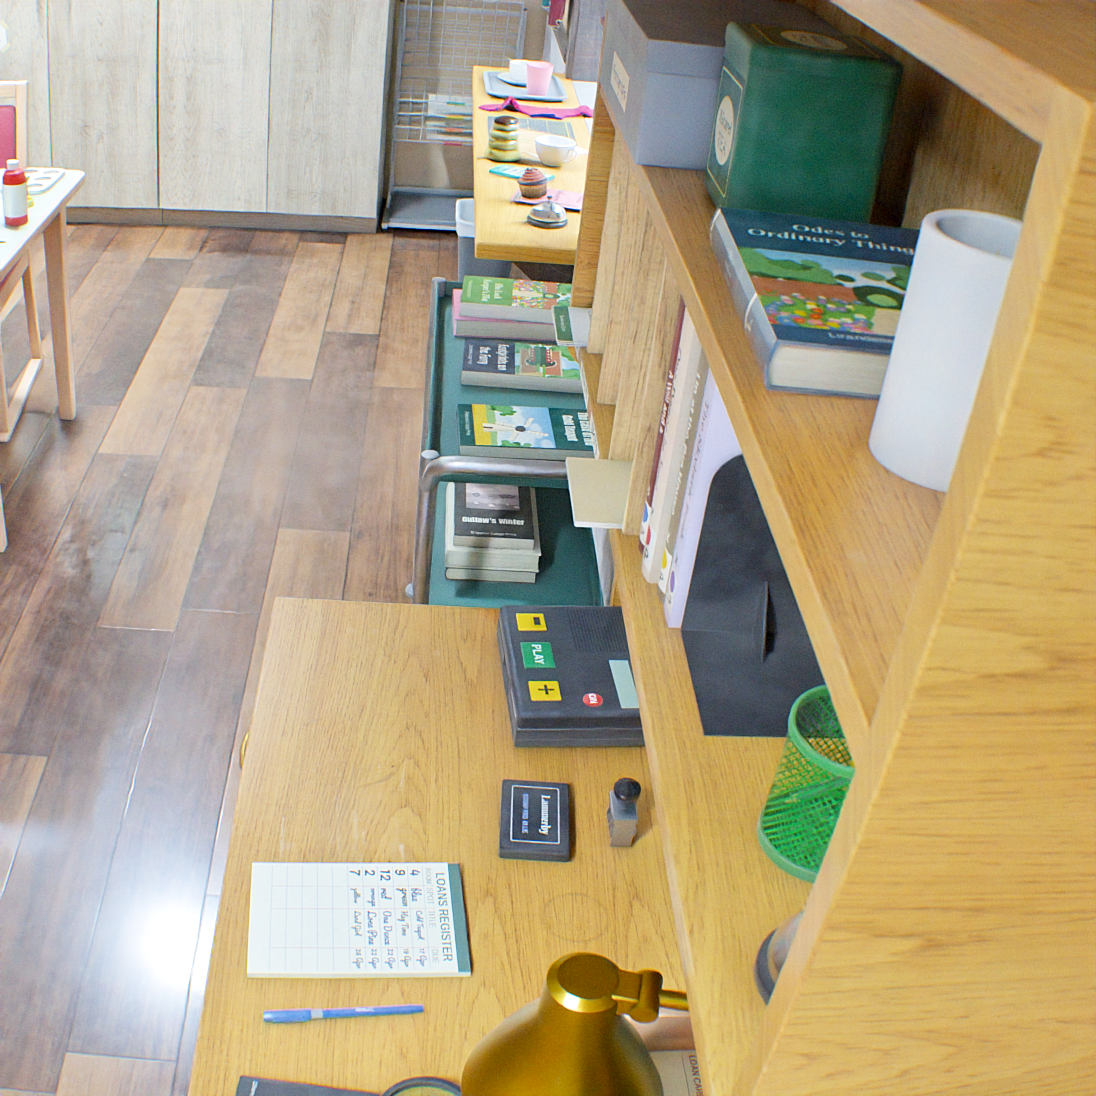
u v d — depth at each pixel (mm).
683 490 940
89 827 2297
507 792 1419
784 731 875
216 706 2629
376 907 1269
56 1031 1902
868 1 485
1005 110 361
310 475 3452
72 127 4703
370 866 1316
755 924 726
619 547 1057
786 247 806
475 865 1344
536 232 2631
